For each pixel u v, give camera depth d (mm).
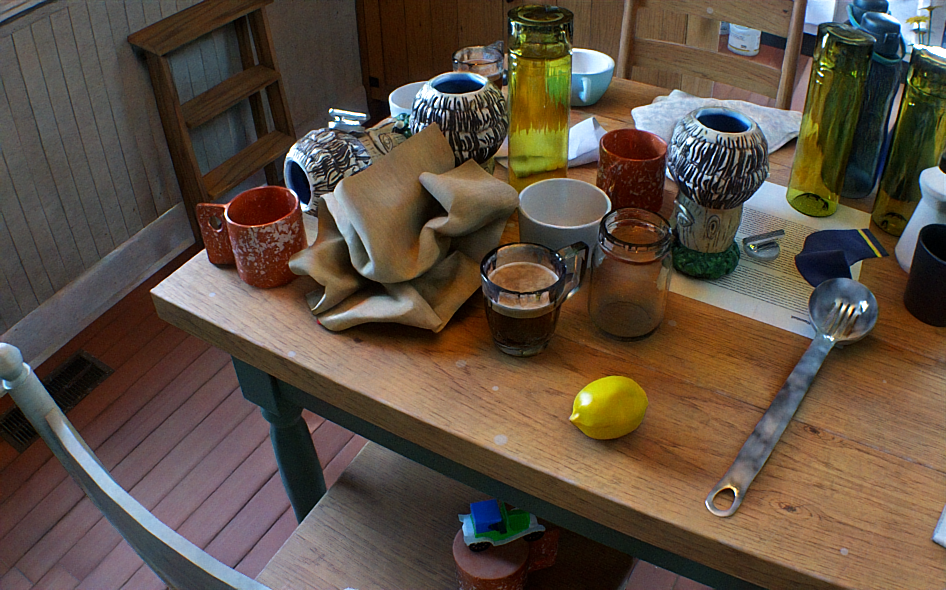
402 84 2701
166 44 1780
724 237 796
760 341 751
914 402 672
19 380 486
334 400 749
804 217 926
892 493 591
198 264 878
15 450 1607
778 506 593
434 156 798
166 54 1945
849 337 741
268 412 966
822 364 721
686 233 809
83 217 1874
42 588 1320
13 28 1489
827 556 550
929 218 782
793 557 553
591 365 734
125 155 1939
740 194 743
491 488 796
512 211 800
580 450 653
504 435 669
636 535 622
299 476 1038
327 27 2503
